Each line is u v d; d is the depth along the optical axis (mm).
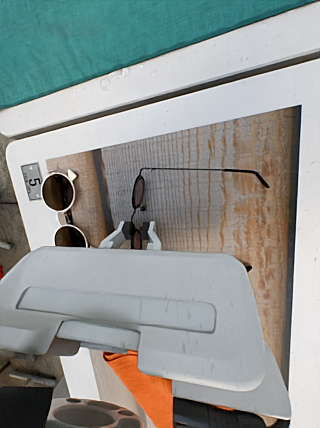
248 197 152
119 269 109
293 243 151
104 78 162
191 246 175
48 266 118
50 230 218
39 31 166
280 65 133
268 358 75
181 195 167
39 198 211
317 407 180
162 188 170
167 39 141
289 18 122
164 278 100
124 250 123
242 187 152
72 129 181
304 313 163
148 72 152
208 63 139
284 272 158
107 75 161
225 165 151
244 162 147
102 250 125
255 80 134
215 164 153
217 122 147
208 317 82
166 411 226
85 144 181
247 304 83
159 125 159
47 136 190
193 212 167
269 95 134
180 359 69
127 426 73
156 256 114
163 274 102
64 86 172
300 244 151
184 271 102
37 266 119
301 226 148
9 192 1169
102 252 123
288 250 154
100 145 177
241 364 66
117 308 91
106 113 176
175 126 156
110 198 186
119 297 96
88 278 106
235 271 98
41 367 1515
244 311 80
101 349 77
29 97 184
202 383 64
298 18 121
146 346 73
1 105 193
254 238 159
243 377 63
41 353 76
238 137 144
